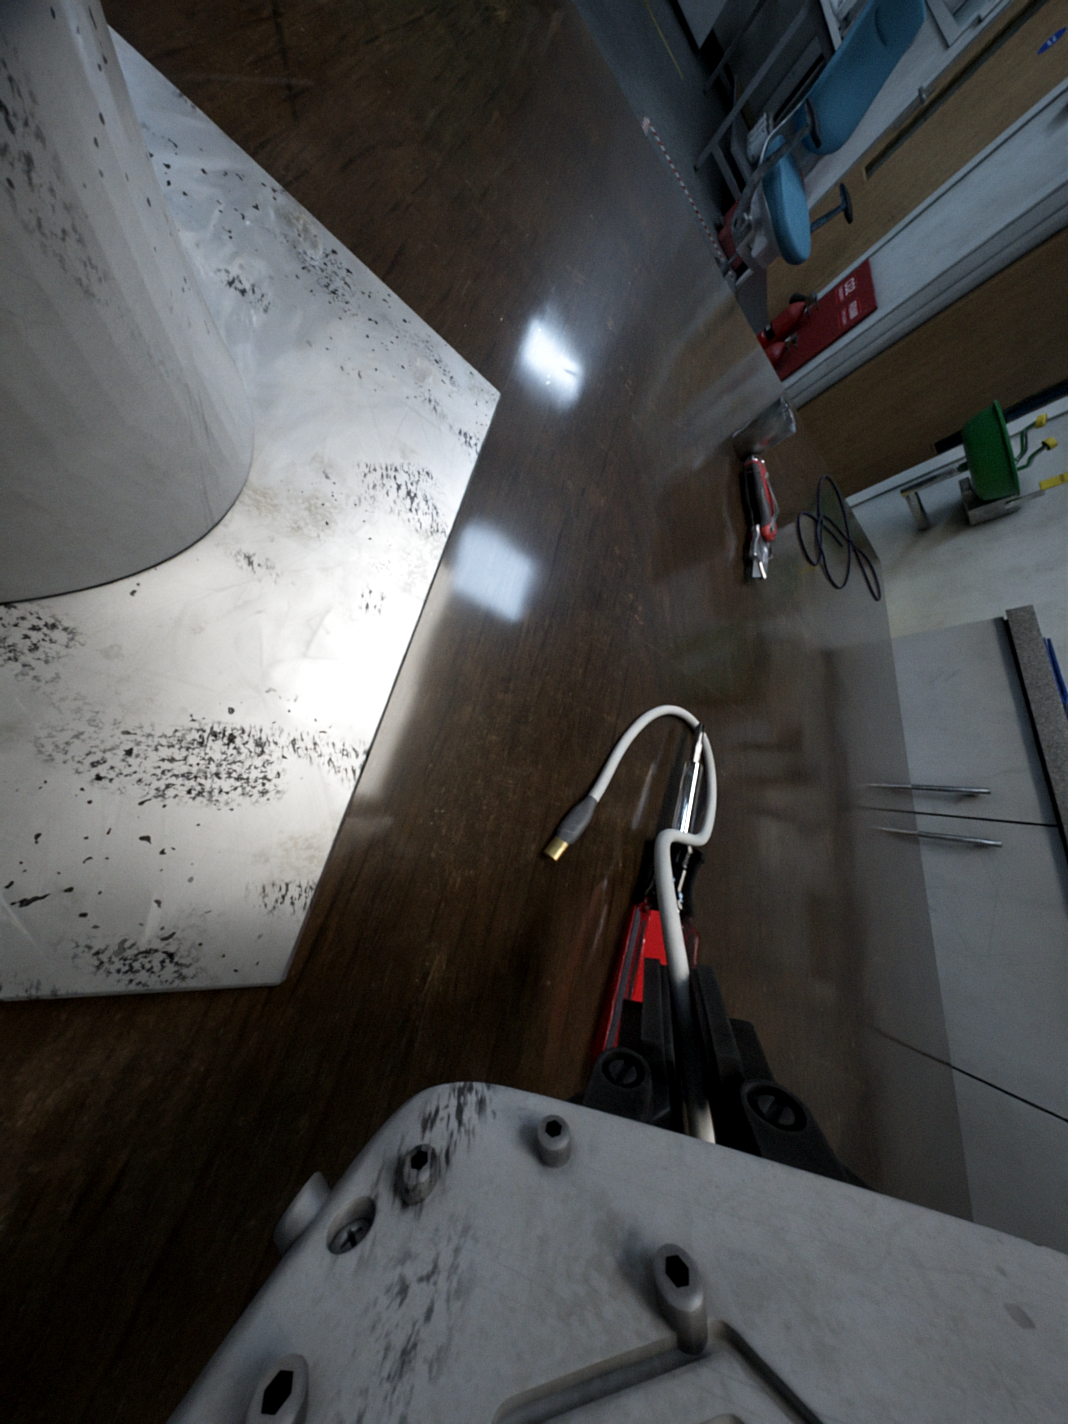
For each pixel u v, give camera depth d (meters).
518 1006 0.155
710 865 0.253
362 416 0.144
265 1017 0.108
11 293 0.053
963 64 1.909
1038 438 1.185
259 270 0.130
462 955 0.144
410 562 0.146
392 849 0.135
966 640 0.757
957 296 1.664
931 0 2.236
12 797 0.082
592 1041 0.174
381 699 0.131
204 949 0.096
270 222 0.135
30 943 0.080
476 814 0.157
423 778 0.146
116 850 0.089
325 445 0.134
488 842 0.158
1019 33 1.716
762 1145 0.061
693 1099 0.098
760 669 0.353
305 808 0.113
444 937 0.141
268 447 0.123
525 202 0.245
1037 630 0.676
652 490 0.286
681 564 0.295
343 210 0.165
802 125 1.783
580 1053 0.169
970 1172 0.558
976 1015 0.599
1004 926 0.606
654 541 0.276
